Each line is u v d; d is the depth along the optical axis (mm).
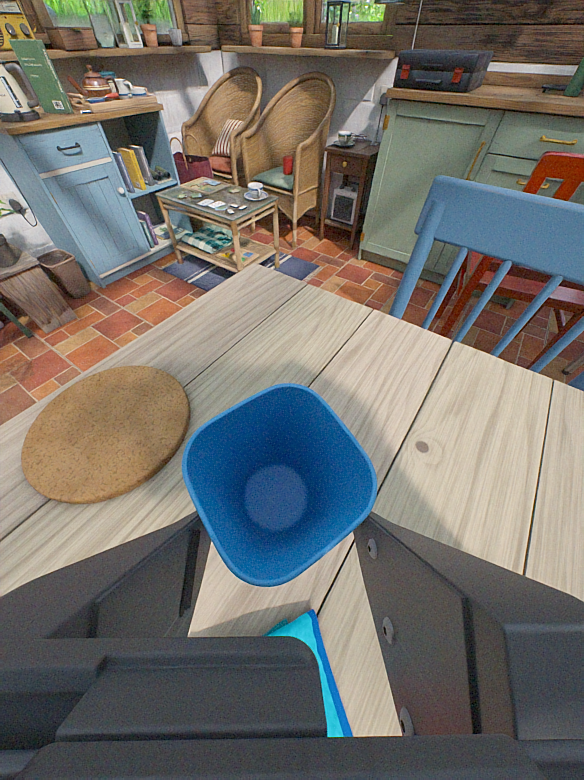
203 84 2134
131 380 373
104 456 307
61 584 54
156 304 1744
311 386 385
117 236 1772
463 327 510
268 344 436
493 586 53
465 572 59
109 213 1677
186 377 393
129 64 1738
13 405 1269
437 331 1603
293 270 1991
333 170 1894
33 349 1492
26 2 1364
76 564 62
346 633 227
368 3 5279
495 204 398
